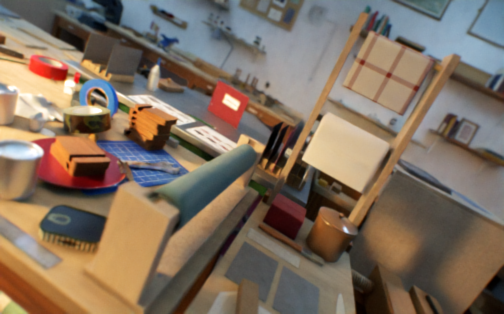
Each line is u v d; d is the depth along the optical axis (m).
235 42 3.558
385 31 2.922
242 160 0.795
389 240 1.261
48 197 0.573
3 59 1.073
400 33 3.061
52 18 3.587
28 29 1.899
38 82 1.039
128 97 1.248
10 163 0.500
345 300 0.715
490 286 3.134
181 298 0.519
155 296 0.467
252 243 0.751
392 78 0.845
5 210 0.501
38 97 0.863
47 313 0.492
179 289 0.519
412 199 1.207
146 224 0.408
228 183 0.686
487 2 2.802
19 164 0.507
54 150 0.672
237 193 0.936
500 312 2.568
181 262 0.558
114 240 0.429
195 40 3.694
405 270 1.264
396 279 1.105
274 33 3.413
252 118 2.615
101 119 0.825
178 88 1.738
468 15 2.875
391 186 1.221
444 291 1.234
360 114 3.026
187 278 0.550
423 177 1.245
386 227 1.255
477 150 2.971
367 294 1.104
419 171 1.334
